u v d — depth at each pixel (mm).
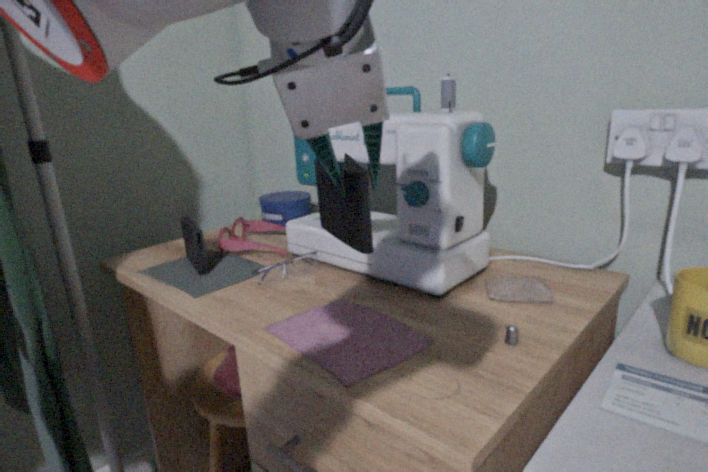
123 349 1297
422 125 715
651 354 571
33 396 758
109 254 1228
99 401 983
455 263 756
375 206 1190
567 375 654
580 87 802
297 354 612
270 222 1183
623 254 821
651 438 439
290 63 286
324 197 512
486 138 706
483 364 569
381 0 1027
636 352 577
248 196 1520
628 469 406
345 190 452
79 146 1135
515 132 898
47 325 722
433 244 748
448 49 949
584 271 828
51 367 735
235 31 1390
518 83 871
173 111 1292
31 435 1161
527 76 857
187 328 1176
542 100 849
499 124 915
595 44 771
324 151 398
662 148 715
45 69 1059
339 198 474
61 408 754
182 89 1300
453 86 746
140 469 1379
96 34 167
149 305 1092
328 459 615
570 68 805
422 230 755
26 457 1160
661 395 495
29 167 1066
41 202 1095
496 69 892
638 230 796
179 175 1335
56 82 1078
